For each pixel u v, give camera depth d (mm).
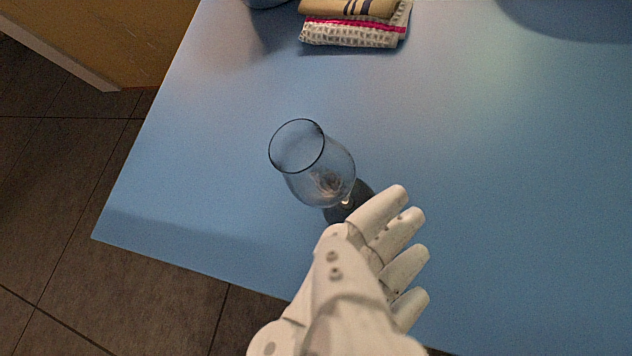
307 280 93
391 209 111
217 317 1091
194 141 401
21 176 2113
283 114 358
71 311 1390
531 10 287
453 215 241
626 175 208
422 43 321
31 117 2457
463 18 313
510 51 278
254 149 353
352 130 311
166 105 462
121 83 1997
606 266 193
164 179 394
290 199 306
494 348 198
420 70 308
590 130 227
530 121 247
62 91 2426
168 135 429
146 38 1418
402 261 129
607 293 188
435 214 246
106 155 1802
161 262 1299
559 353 185
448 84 289
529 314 198
